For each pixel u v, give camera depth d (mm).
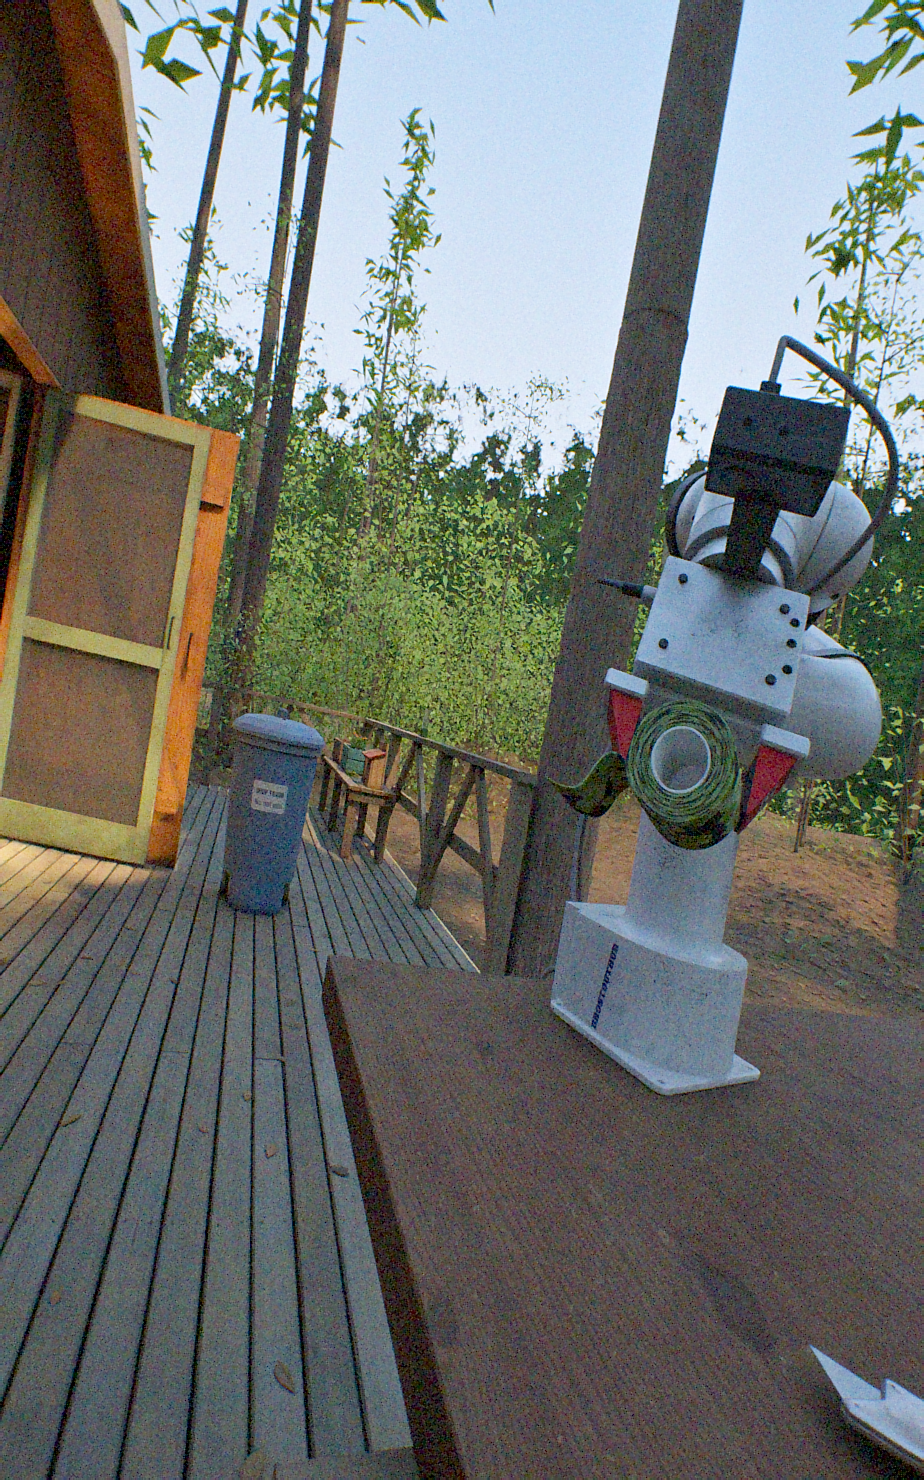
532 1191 313
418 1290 243
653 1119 407
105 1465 884
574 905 554
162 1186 1391
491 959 2828
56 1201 1285
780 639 385
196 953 2578
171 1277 1187
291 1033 2156
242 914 3134
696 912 482
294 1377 1066
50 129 2716
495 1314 240
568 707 2803
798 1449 215
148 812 3409
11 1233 1194
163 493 3391
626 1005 479
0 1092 1544
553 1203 308
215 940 2748
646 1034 468
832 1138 436
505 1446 195
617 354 2821
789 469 335
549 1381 219
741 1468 204
